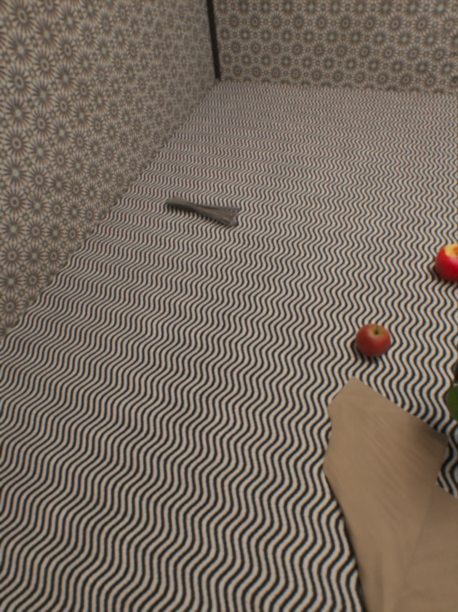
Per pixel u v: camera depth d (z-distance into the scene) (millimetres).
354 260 814
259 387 650
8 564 518
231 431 607
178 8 1084
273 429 603
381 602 440
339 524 515
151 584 491
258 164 1071
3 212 696
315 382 647
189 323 746
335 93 1301
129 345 726
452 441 569
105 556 515
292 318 733
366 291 759
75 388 678
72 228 878
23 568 514
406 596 461
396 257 809
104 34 833
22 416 653
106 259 880
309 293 768
